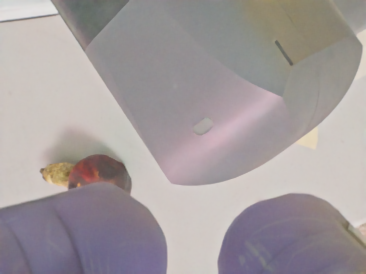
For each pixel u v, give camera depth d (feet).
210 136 0.940
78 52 1.814
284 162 1.597
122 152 1.828
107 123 1.828
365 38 1.427
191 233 1.785
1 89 1.990
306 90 0.907
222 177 0.987
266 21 0.897
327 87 0.934
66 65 1.846
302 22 0.924
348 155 1.515
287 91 0.884
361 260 0.425
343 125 1.502
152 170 1.794
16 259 0.417
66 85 1.864
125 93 0.972
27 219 0.433
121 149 1.827
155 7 0.909
